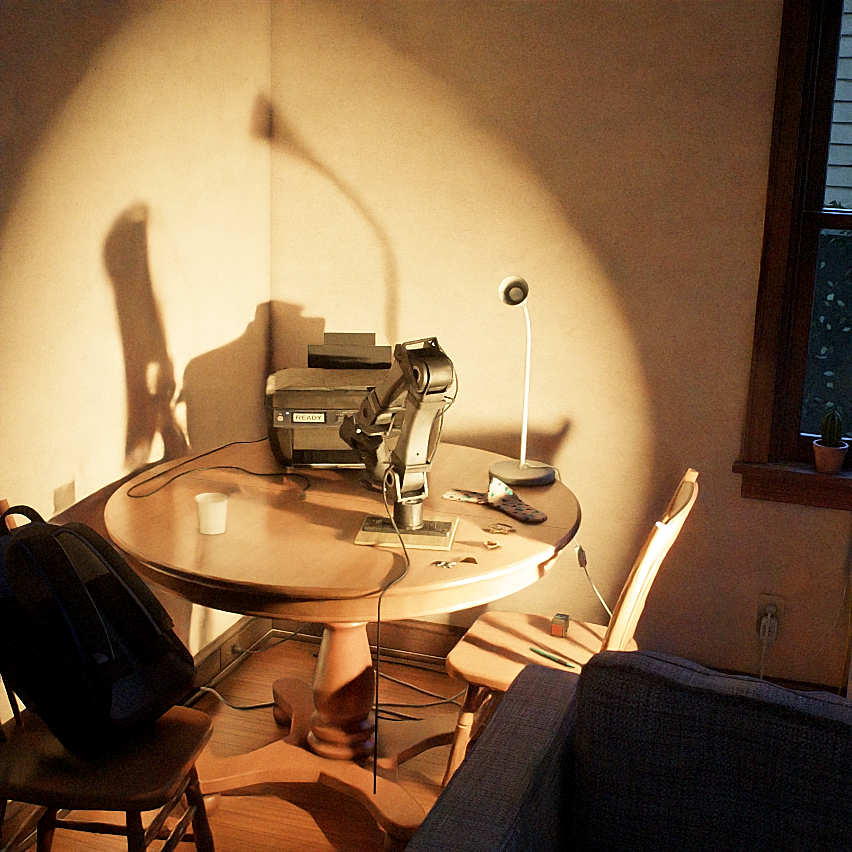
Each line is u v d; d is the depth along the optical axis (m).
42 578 2.654
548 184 3.782
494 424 3.986
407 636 4.208
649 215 3.712
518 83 3.747
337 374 3.618
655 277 3.744
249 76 3.845
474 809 2.154
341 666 3.338
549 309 3.858
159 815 2.704
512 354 3.922
